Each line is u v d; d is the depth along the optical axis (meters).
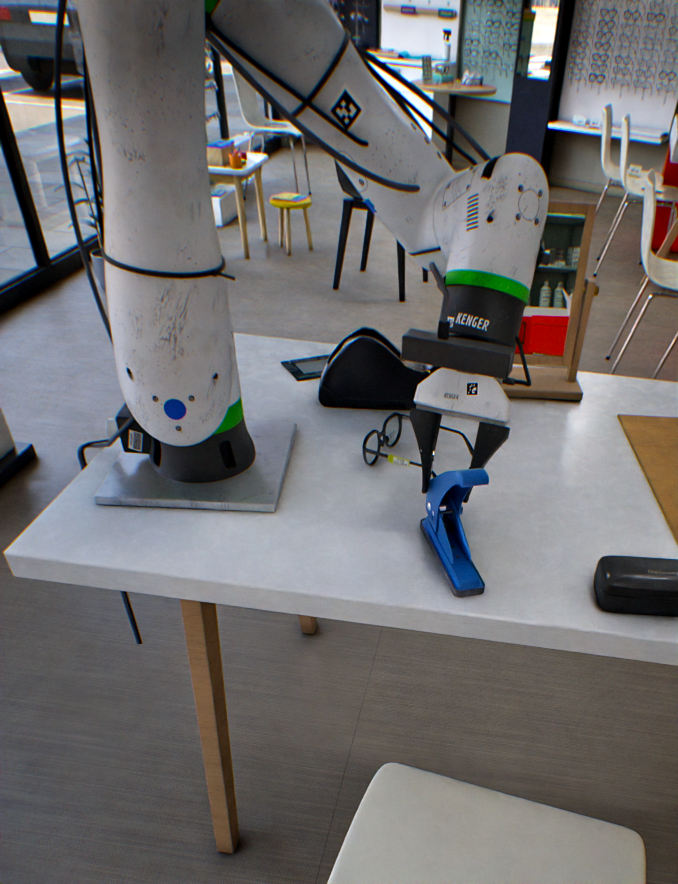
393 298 3.920
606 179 6.176
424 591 0.870
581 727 1.721
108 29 0.552
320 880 1.393
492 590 0.879
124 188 0.627
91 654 1.803
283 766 1.586
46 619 1.888
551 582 0.898
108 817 1.467
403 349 0.768
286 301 3.785
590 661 1.892
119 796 1.505
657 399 1.323
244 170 3.944
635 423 1.235
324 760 1.604
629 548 0.963
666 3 5.240
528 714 1.741
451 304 0.805
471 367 0.758
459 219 0.788
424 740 1.663
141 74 0.571
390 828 0.965
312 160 6.600
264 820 1.483
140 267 0.662
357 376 1.181
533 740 1.682
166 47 0.565
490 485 1.062
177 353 0.714
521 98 5.910
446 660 1.863
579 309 1.222
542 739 1.686
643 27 5.383
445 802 1.004
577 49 5.657
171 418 0.758
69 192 0.807
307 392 1.258
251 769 1.575
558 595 0.879
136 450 1.012
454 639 1.924
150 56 0.565
